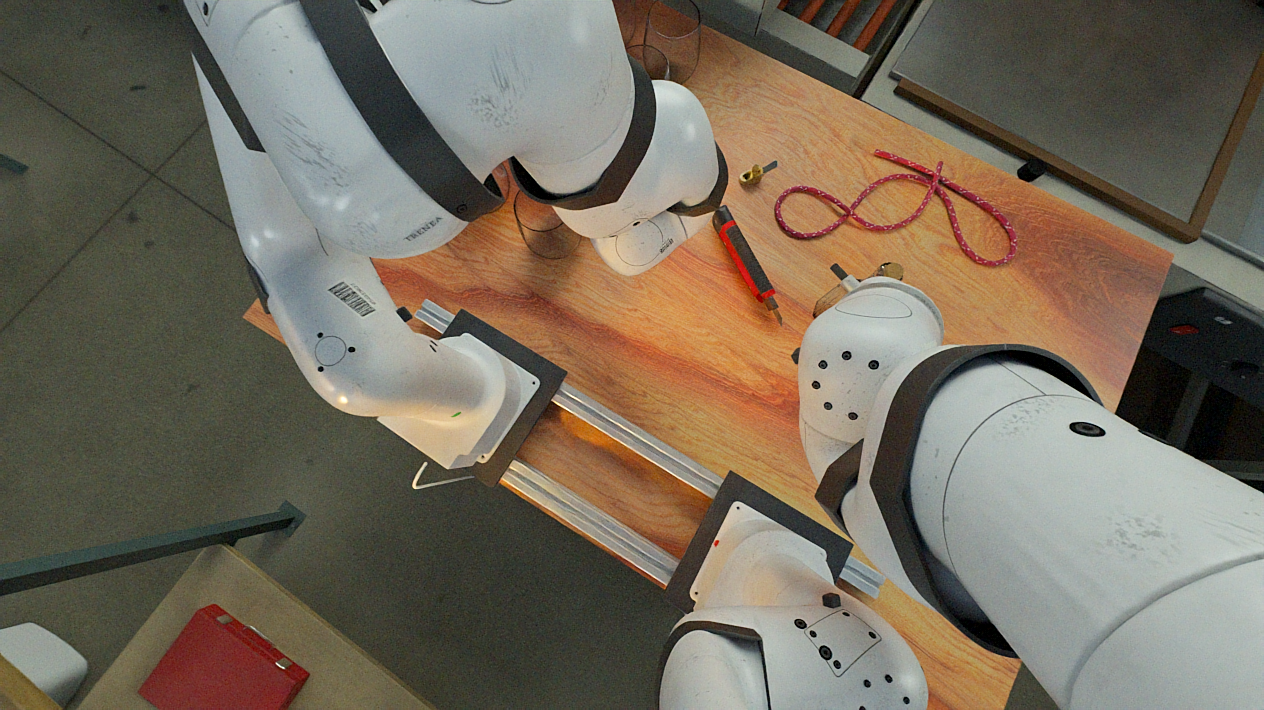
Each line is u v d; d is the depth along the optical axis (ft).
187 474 4.734
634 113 0.753
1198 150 2.578
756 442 1.998
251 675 3.568
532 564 4.556
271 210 0.975
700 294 2.141
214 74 0.664
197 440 4.807
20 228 5.311
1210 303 2.481
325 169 0.536
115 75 5.750
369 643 4.406
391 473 4.739
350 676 3.713
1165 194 2.518
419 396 1.211
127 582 4.517
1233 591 0.302
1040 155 2.555
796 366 2.069
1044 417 0.483
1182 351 2.847
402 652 4.390
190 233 5.300
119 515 4.649
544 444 1.996
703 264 2.172
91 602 4.479
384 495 4.693
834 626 0.960
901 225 2.190
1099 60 2.703
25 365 4.972
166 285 5.167
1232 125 2.598
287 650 3.752
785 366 2.069
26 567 2.632
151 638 3.770
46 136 5.566
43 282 5.173
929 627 1.845
